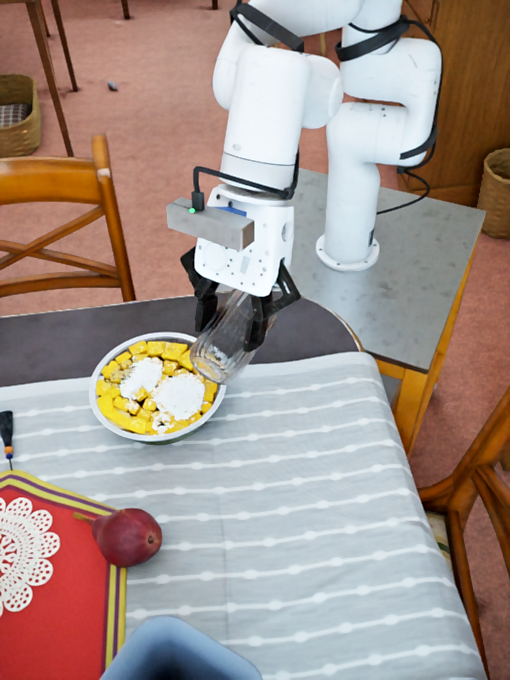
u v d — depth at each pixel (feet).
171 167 8.852
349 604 2.471
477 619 3.469
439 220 4.654
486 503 3.473
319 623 2.428
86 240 7.880
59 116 8.300
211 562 2.591
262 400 3.105
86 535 2.674
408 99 3.509
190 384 2.955
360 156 3.759
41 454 2.939
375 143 3.671
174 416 2.858
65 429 3.024
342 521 2.691
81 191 4.229
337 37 11.314
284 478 2.829
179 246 7.767
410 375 3.862
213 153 9.051
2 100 9.861
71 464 2.901
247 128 2.165
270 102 2.123
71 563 2.599
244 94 2.144
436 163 7.614
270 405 3.085
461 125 7.296
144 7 12.330
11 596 2.515
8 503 2.778
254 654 2.363
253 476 2.839
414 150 3.637
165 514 2.731
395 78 3.433
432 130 3.720
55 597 2.512
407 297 4.154
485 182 7.432
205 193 8.447
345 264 4.323
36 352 3.345
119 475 2.858
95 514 2.735
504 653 4.719
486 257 7.509
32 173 4.188
